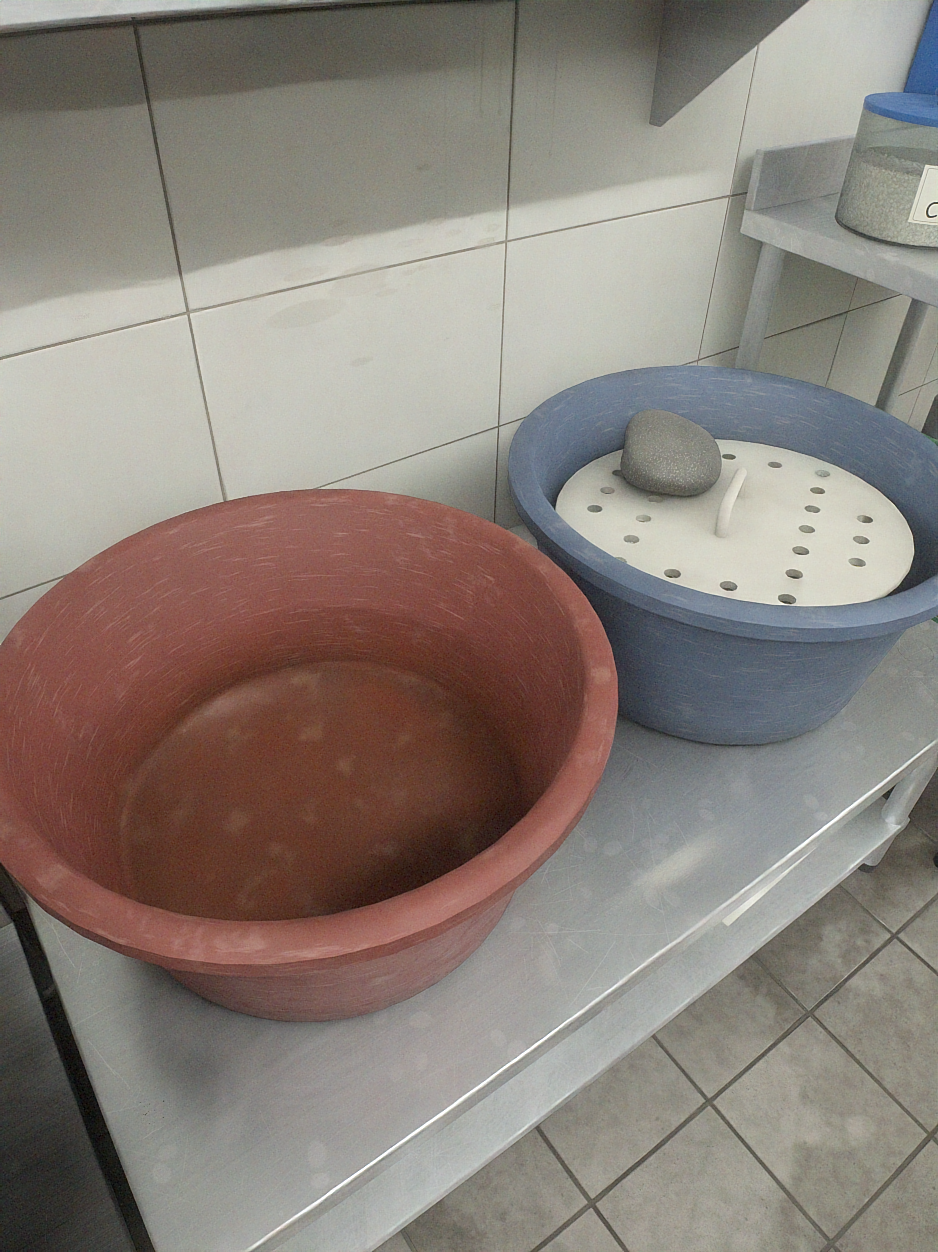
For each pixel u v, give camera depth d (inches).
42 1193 32.88
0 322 29.69
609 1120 42.65
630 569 31.82
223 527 34.48
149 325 32.90
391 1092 27.18
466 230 38.83
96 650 31.83
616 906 32.31
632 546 37.33
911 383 73.03
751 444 44.91
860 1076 44.26
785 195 47.34
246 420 37.78
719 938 44.77
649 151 42.27
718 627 30.56
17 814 23.32
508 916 31.95
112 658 32.63
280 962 20.49
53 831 26.11
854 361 65.35
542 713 32.32
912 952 49.63
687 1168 40.99
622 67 38.56
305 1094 27.07
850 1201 39.81
